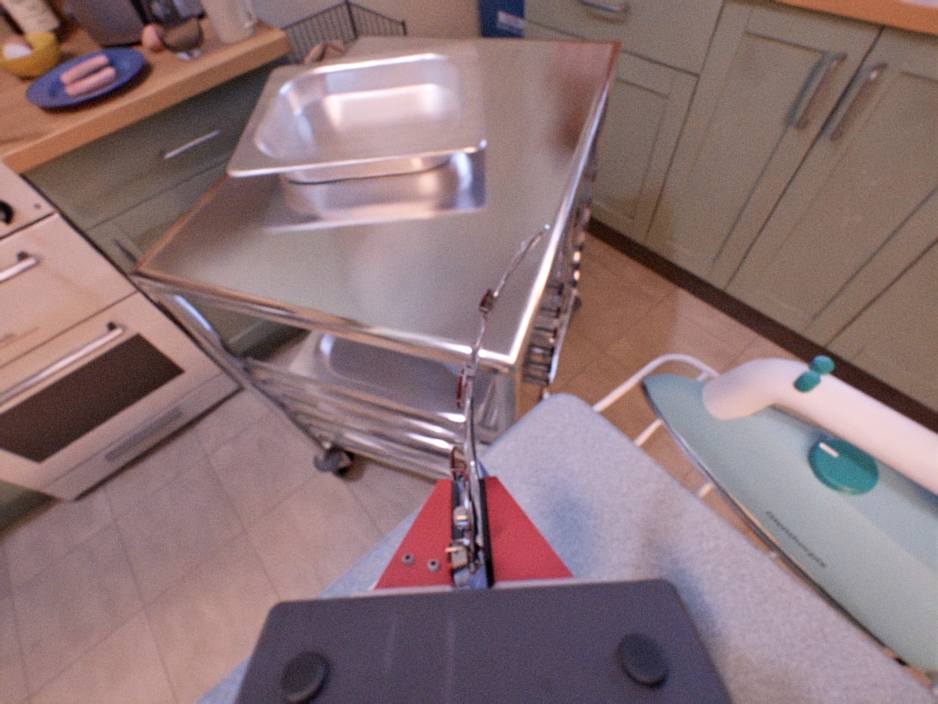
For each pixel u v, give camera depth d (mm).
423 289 522
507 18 1690
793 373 297
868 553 295
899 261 971
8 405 1070
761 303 1296
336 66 770
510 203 590
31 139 812
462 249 552
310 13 1497
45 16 1028
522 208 582
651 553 351
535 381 1155
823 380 288
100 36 981
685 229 1357
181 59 941
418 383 799
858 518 300
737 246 1248
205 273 581
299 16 1481
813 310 1196
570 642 61
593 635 62
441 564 102
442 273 533
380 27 1672
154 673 1106
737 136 1084
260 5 1396
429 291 519
